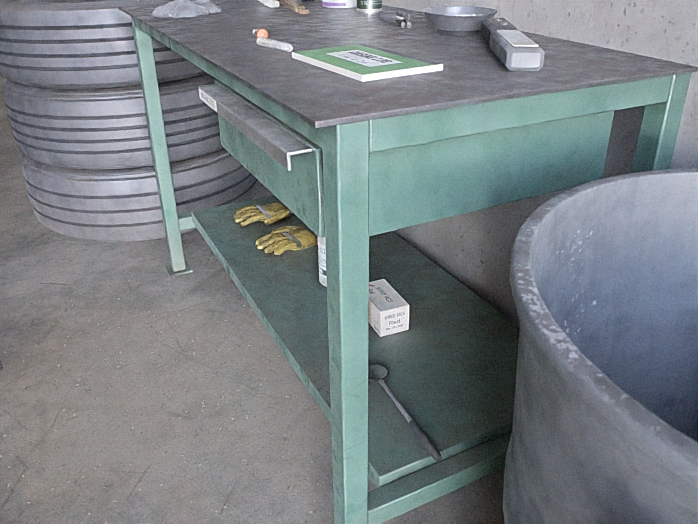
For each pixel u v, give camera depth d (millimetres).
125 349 1774
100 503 1292
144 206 2287
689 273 810
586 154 986
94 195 2250
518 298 508
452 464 1122
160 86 2163
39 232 2472
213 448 1432
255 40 1169
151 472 1368
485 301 1572
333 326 849
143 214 2300
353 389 886
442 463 1125
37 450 1426
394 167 825
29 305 1987
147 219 2314
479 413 1211
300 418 1518
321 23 1367
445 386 1284
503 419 1195
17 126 2251
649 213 766
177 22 1426
